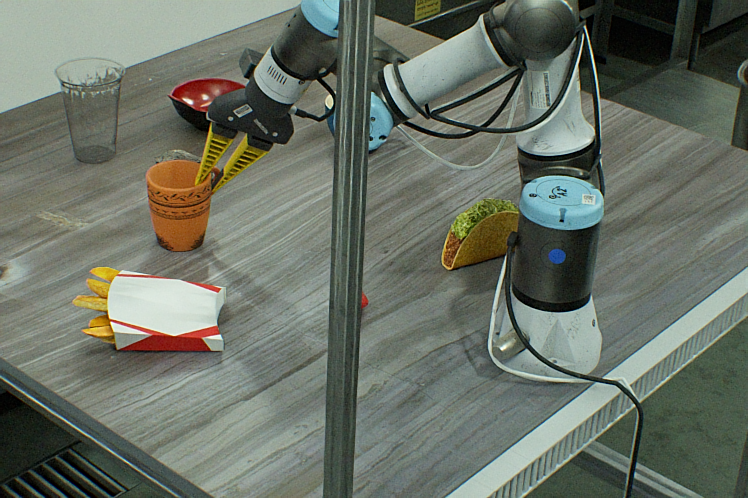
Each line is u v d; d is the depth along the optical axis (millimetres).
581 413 1568
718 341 3225
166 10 2310
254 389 1572
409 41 2438
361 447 1494
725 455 2874
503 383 1603
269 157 2047
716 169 2081
